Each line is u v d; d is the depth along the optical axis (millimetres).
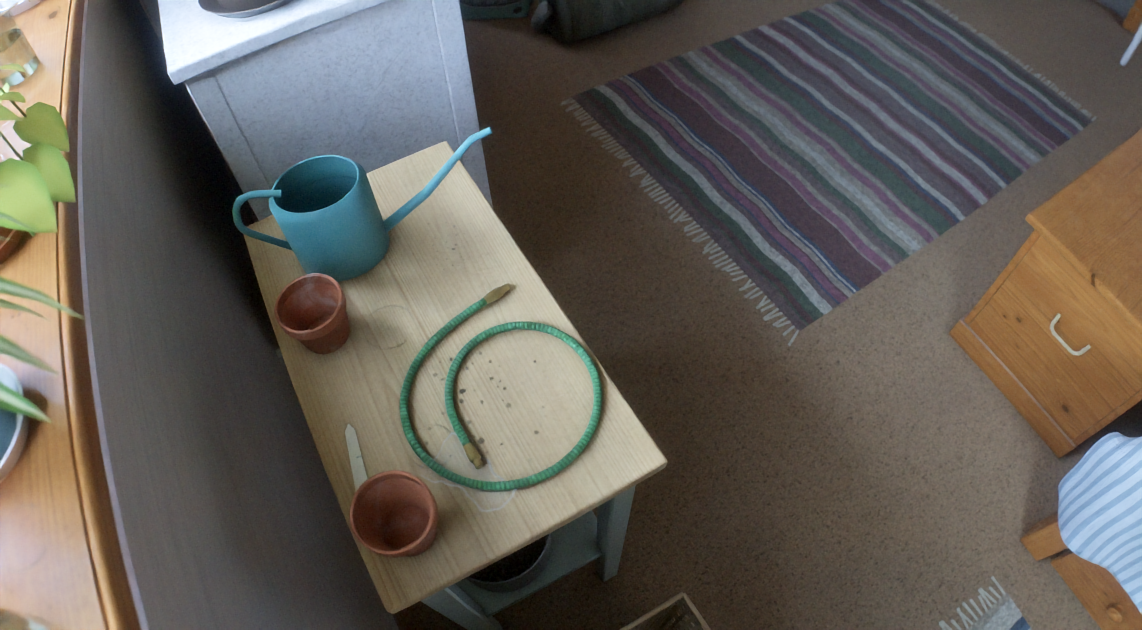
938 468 1436
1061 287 1266
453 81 1121
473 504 688
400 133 1147
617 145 2060
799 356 1622
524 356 793
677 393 1570
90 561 355
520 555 1050
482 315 827
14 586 338
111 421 486
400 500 670
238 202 758
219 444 747
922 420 1509
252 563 649
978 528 1344
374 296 844
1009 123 2155
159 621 399
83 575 348
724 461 1468
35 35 742
